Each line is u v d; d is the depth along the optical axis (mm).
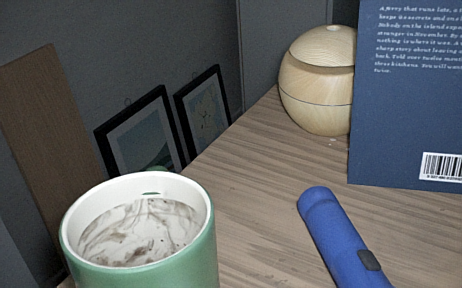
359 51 383
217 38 1755
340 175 460
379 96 399
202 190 298
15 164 1155
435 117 398
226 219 420
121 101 1410
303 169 470
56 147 1181
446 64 374
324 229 364
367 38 376
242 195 444
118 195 317
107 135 1362
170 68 1566
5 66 1056
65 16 1177
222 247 395
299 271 371
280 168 474
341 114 474
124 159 1425
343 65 458
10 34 1066
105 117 1370
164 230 338
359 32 375
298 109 486
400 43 373
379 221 409
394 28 368
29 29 1103
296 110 489
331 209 377
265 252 388
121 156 1414
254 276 369
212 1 1676
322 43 466
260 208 429
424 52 372
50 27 1149
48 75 1143
